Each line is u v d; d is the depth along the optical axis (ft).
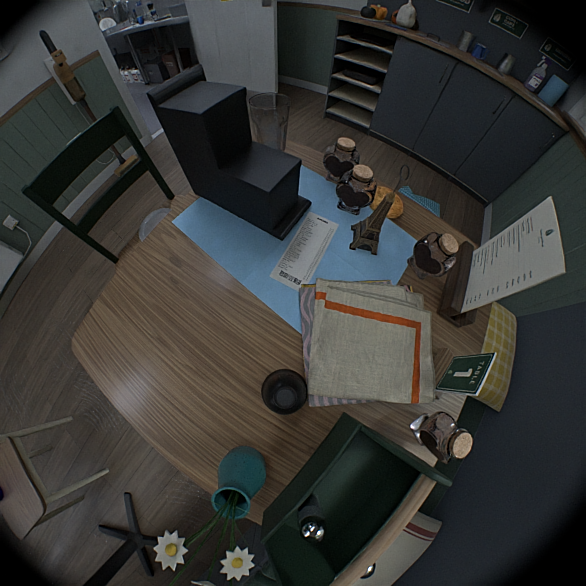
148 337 1.074
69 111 2.895
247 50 3.926
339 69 4.287
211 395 0.983
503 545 0.628
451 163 4.303
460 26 2.271
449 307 0.998
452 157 4.159
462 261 1.069
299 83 6.356
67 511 2.126
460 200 4.584
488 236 3.911
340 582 0.325
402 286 1.154
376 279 1.180
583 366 0.911
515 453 1.116
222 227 1.295
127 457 2.727
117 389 0.971
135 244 2.386
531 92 2.128
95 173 4.483
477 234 4.228
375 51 4.045
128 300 1.144
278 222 1.220
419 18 2.645
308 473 0.761
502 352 1.577
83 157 1.408
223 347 1.064
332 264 1.209
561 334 1.274
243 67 4.464
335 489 0.800
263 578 1.164
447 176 4.764
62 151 1.199
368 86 4.032
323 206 1.346
